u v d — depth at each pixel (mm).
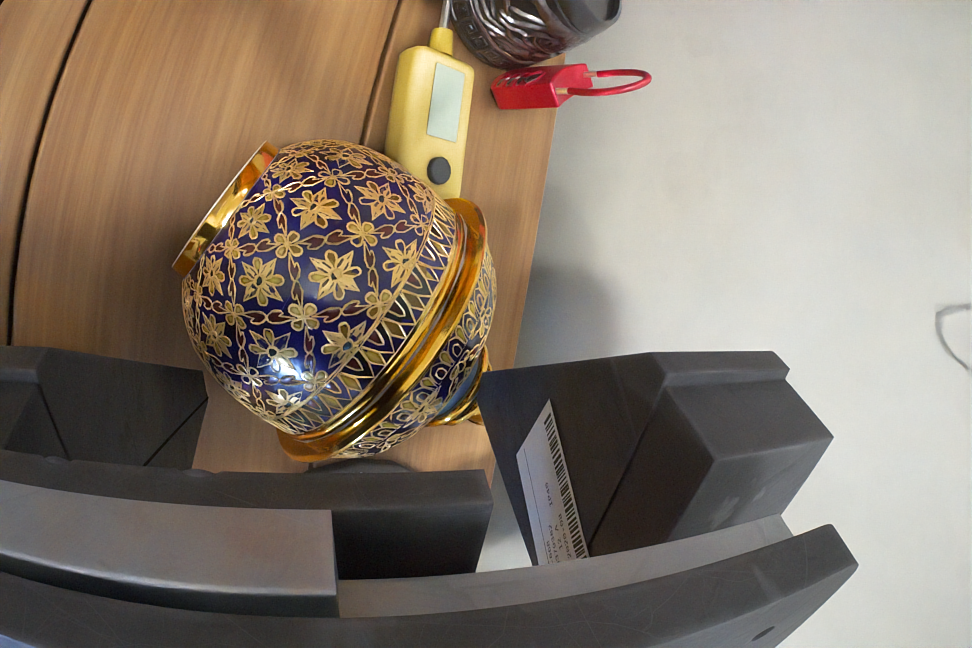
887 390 189
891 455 185
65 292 115
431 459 249
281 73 156
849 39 195
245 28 140
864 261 199
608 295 288
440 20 193
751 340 236
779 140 227
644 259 275
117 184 122
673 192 265
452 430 257
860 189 200
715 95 249
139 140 124
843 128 203
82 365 60
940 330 172
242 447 172
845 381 204
